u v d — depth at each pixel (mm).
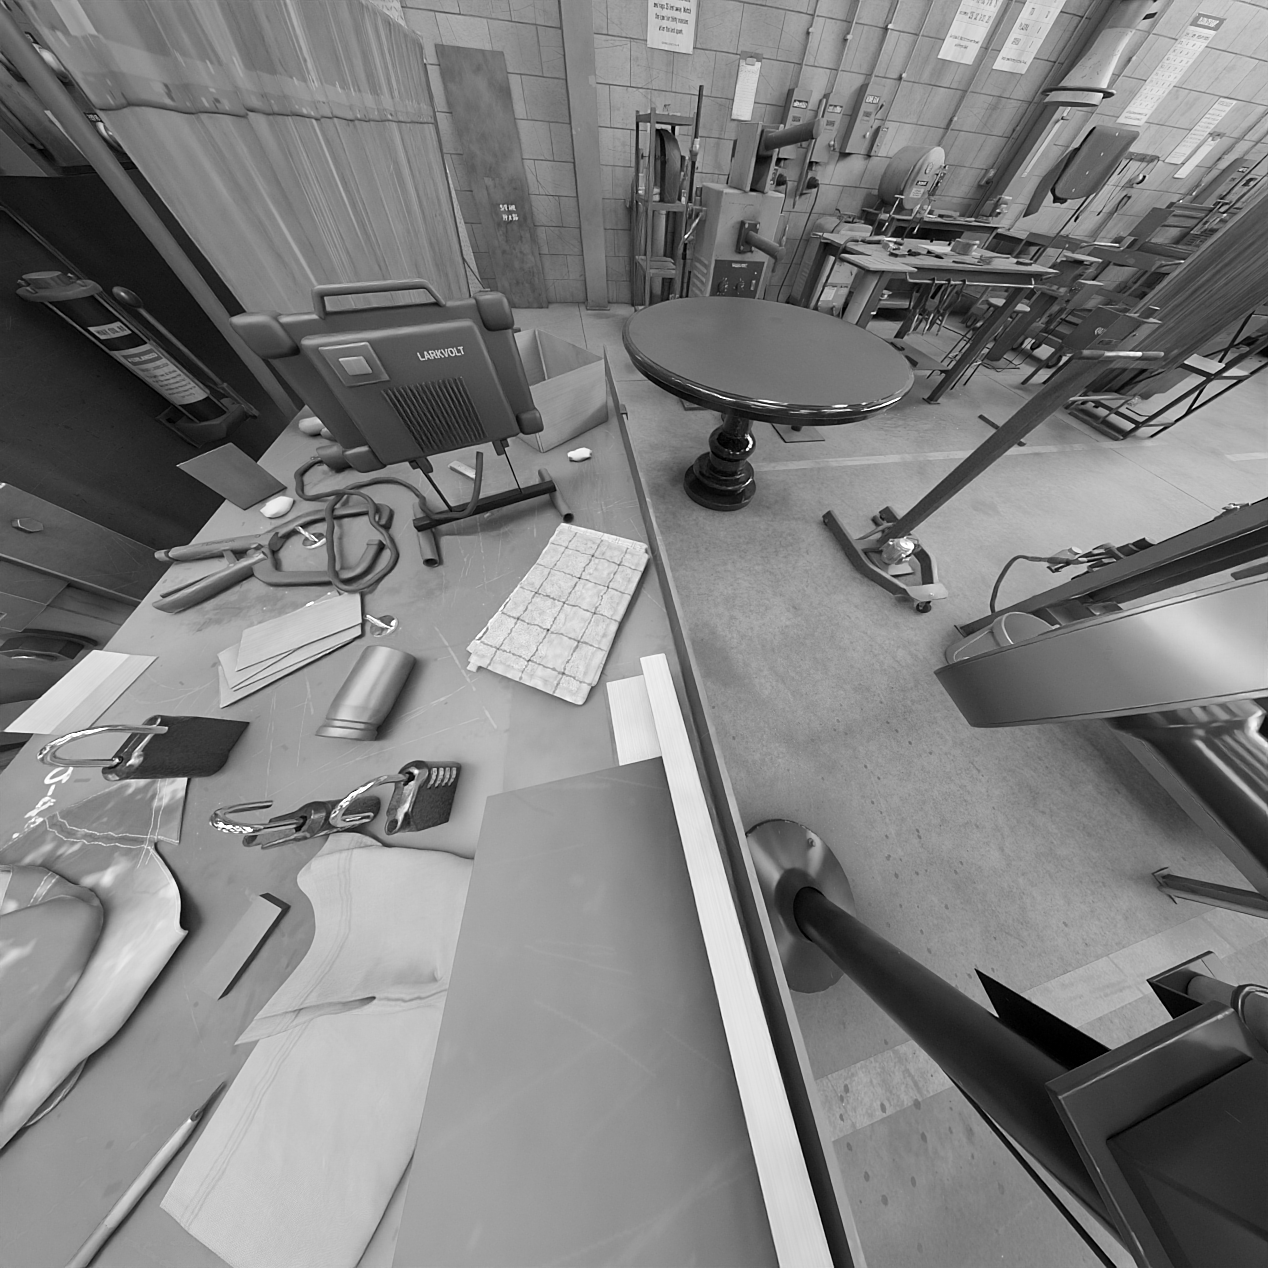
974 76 2767
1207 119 3247
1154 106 3105
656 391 2494
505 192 2796
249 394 1183
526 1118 137
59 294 691
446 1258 112
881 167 3154
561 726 298
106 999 183
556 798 220
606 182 2923
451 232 1913
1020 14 2535
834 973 766
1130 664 179
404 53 1357
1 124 541
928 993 434
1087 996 787
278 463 492
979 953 821
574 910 188
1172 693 167
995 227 3285
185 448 970
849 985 777
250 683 300
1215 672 158
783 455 2085
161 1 490
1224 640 158
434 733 291
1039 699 213
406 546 412
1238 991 280
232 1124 171
